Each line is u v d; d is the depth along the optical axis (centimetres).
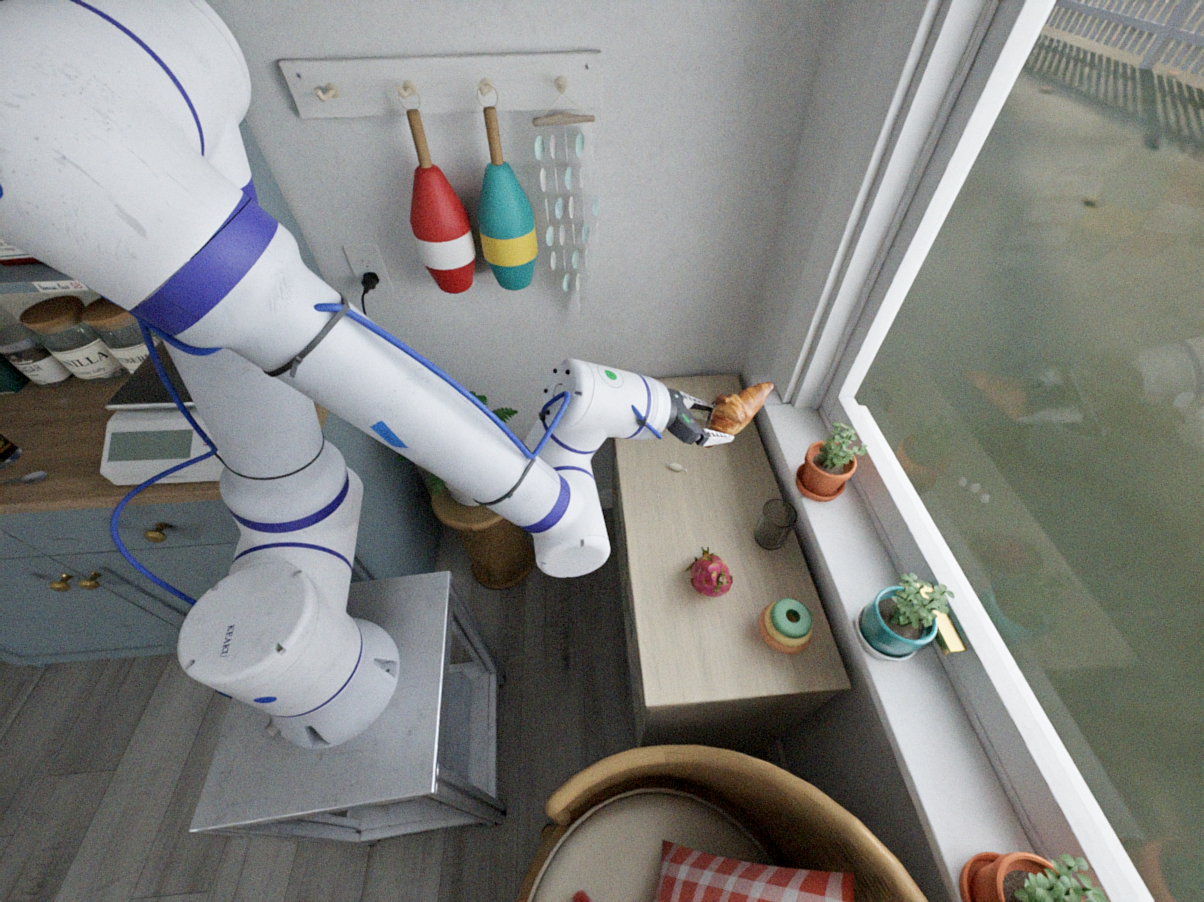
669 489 112.8
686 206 103.6
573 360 67.2
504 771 132.2
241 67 42.5
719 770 84.7
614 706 142.1
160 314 32.5
